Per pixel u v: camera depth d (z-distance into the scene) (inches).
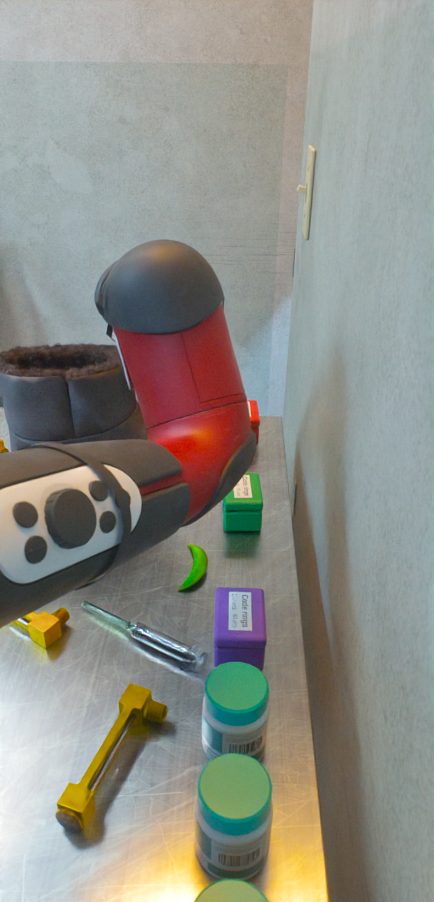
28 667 21.64
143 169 72.61
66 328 82.23
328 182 28.48
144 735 19.45
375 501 16.84
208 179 72.78
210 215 74.66
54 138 71.51
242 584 25.31
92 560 14.47
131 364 19.98
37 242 77.14
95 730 19.58
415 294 13.66
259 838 15.28
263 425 36.97
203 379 19.25
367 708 16.96
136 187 73.58
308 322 34.81
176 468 16.96
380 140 17.75
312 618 28.89
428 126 13.11
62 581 13.89
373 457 17.27
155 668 21.66
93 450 15.63
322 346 28.62
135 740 19.30
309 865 16.28
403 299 14.66
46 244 77.20
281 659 22.06
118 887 15.79
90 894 15.65
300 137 70.25
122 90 68.90
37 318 81.77
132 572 25.86
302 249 39.73
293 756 18.90
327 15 30.94
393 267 15.73
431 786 11.51
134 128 70.62
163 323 18.91
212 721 17.86
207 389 19.27
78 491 13.75
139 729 19.63
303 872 16.13
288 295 78.76
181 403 19.24
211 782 15.52
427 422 12.49
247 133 70.32
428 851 11.55
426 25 13.52
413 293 13.82
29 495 13.17
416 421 13.26
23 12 65.92
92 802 17.12
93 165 72.66
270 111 69.17
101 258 77.69
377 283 17.51
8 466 13.56
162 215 74.93
